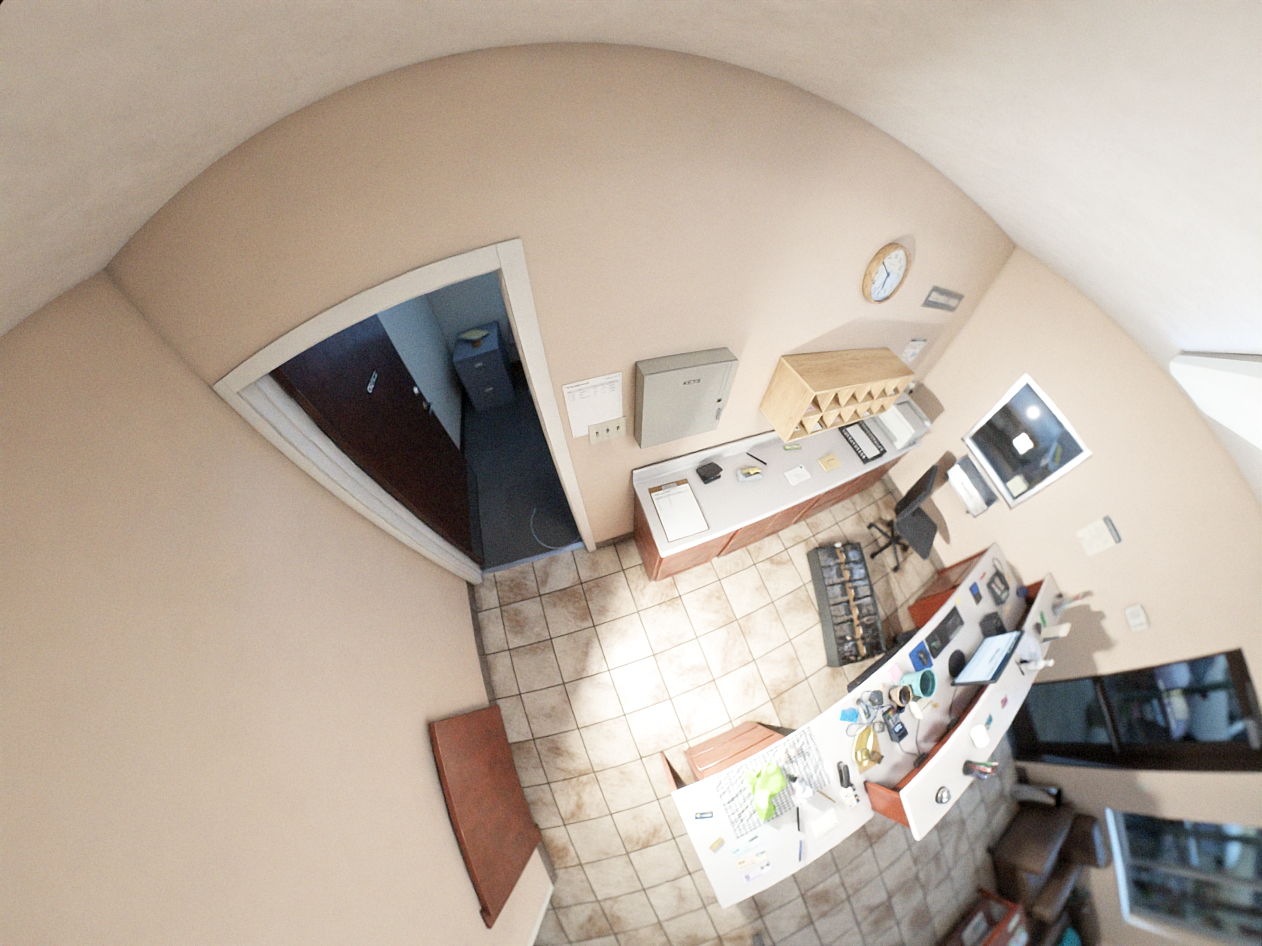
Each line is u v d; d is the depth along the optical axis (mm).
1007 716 672
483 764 1117
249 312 331
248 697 308
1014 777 913
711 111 389
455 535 1836
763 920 803
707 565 2286
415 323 2017
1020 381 1144
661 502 1587
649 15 151
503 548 2320
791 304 975
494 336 2697
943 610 1303
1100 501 670
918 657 1176
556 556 2304
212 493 365
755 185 568
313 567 709
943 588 1671
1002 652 837
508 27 148
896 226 709
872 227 712
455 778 869
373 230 387
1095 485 699
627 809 1362
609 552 2333
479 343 2598
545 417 1068
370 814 447
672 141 445
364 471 1163
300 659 523
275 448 623
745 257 769
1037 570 1155
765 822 837
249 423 511
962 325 1414
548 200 502
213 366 337
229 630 329
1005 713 684
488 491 2589
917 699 1014
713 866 733
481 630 1973
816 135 440
